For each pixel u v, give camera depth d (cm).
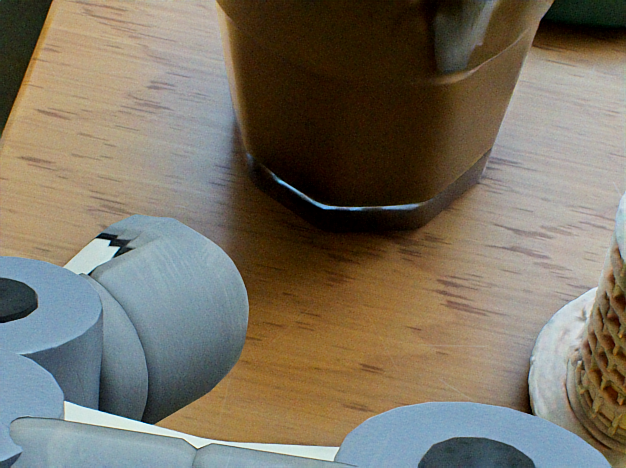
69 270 14.0
